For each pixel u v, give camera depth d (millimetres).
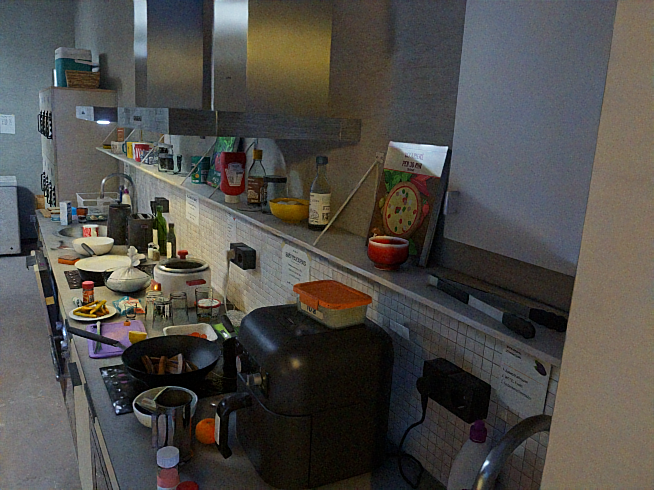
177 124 1150
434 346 1179
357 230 1425
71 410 2621
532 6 891
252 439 1184
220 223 2319
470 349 1086
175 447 1071
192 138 2611
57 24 6315
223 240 2300
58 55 4542
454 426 1140
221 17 1502
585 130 825
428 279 997
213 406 1455
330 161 1520
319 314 1174
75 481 2474
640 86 175
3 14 6030
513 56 932
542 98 887
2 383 3306
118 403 1431
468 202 1047
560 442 211
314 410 1090
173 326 1906
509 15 932
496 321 833
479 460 987
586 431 201
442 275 1076
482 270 1055
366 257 1186
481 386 1037
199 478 1161
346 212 1465
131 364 1570
